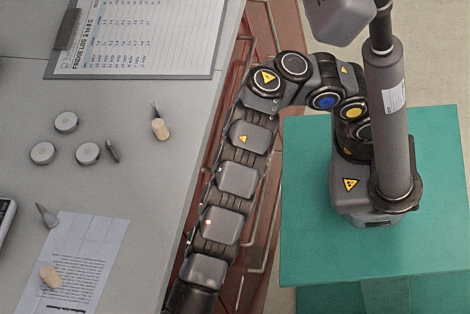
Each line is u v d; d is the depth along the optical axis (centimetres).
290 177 159.5
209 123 158.6
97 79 163.3
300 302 226.6
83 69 164.4
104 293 137.7
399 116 116.7
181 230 146.5
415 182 137.2
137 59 165.7
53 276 135.9
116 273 139.8
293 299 228.4
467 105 265.2
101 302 136.8
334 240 151.8
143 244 142.8
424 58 276.4
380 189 134.4
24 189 149.3
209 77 163.0
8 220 143.1
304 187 158.2
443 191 157.4
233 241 107.3
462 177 159.1
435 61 275.6
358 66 132.3
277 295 229.2
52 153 152.1
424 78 271.6
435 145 163.3
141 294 137.6
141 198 148.0
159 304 138.0
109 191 148.8
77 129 156.6
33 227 144.9
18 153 153.7
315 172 160.1
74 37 169.1
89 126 157.0
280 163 224.7
